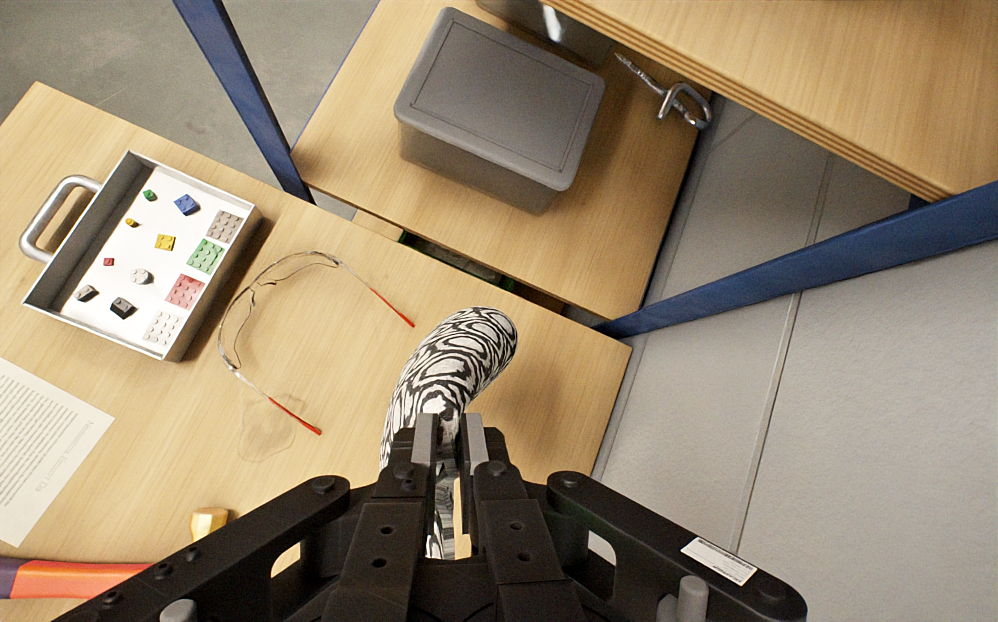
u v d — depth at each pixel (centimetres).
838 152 22.2
